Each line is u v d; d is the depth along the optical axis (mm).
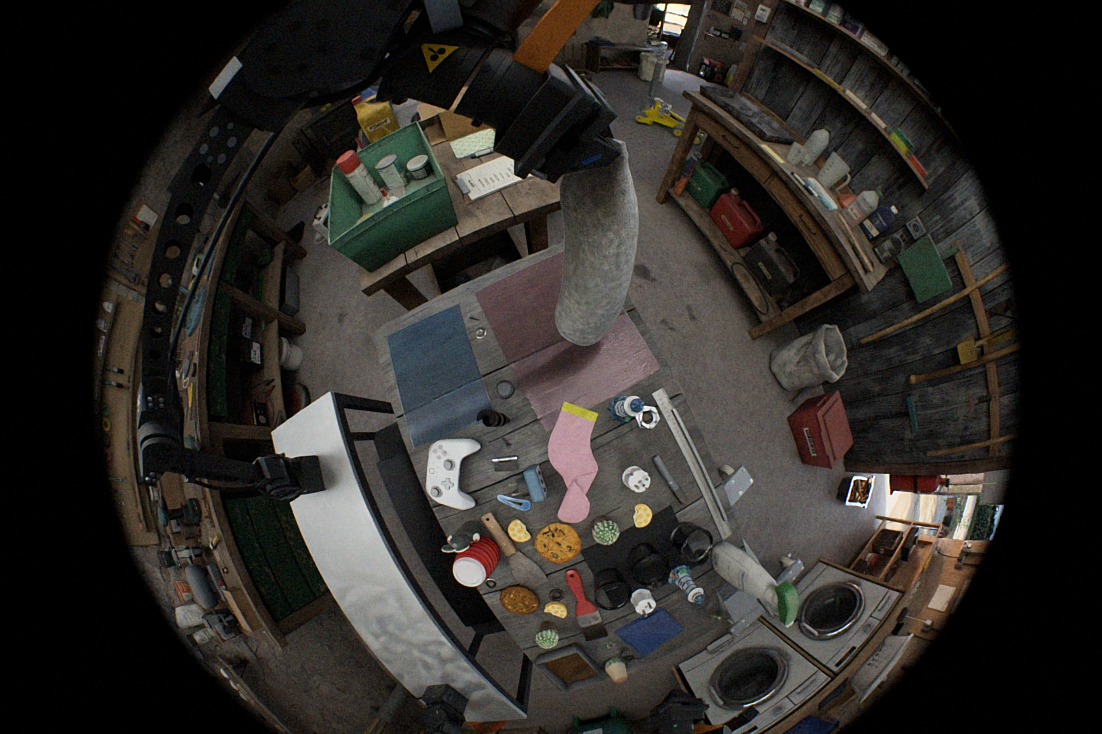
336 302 1454
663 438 535
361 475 543
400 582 463
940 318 357
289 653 409
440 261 1145
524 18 64
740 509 1196
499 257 1240
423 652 413
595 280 299
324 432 535
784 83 505
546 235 827
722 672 699
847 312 965
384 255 566
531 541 493
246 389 1036
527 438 537
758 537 1152
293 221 1675
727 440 1278
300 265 1541
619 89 2030
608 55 2028
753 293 1281
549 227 1535
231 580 294
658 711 180
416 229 551
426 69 74
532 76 97
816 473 1214
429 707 279
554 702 903
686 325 1406
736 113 691
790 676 398
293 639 519
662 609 436
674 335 1394
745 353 1375
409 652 408
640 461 526
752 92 714
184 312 78
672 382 559
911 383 590
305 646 549
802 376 1119
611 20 1420
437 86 87
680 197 1416
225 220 77
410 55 62
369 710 474
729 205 1190
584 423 540
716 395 1327
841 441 976
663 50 1040
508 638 1048
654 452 529
